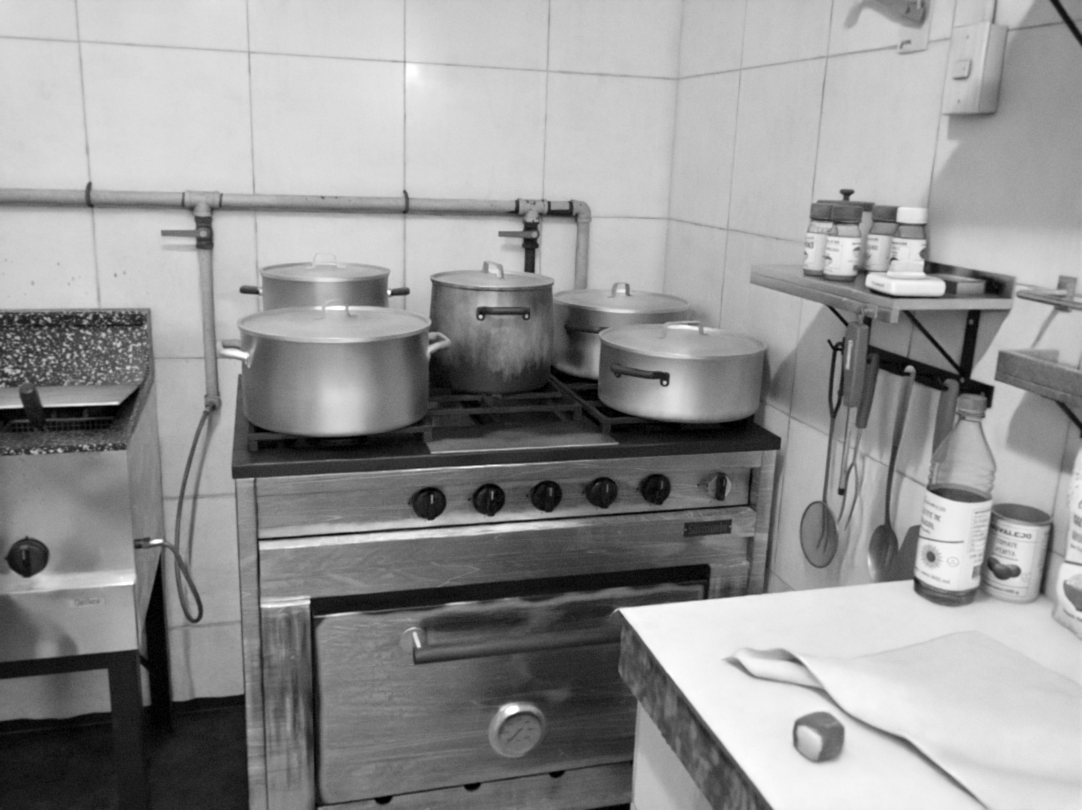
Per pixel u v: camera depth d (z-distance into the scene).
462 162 2.242
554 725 1.877
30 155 1.995
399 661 1.751
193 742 2.272
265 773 1.729
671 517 1.832
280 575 1.667
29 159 1.996
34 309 2.031
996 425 1.352
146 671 2.335
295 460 1.603
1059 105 1.227
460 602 1.757
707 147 2.188
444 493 1.728
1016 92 1.295
